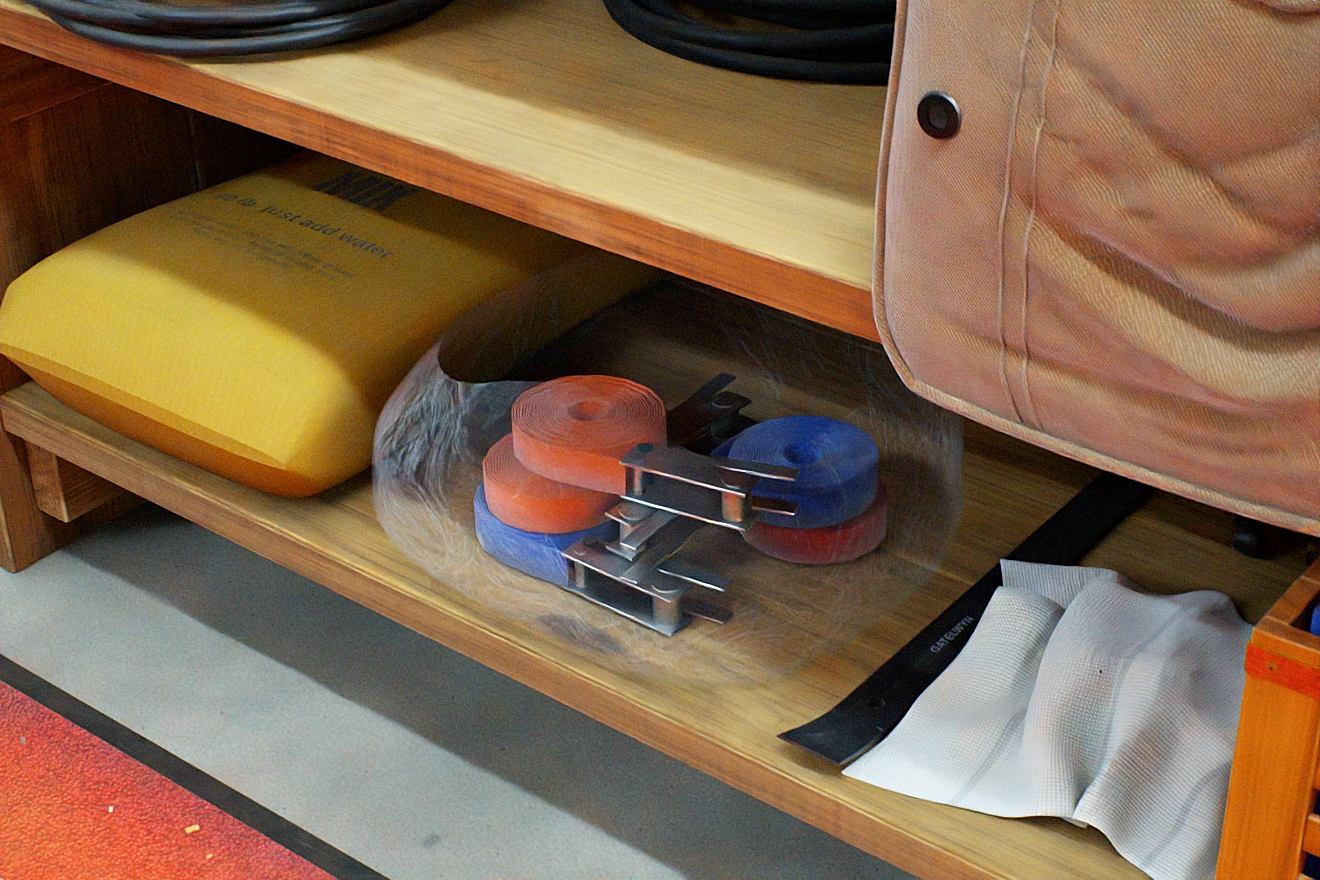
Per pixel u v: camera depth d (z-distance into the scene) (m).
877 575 1.378
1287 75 0.830
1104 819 1.152
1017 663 1.249
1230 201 0.867
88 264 1.494
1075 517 1.420
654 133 1.186
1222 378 0.893
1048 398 0.957
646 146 1.172
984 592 1.350
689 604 1.346
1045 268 0.919
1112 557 1.391
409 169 1.200
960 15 0.898
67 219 1.589
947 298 0.965
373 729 1.494
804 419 1.431
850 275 1.039
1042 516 1.433
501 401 1.571
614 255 1.599
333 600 1.624
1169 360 0.902
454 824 1.410
